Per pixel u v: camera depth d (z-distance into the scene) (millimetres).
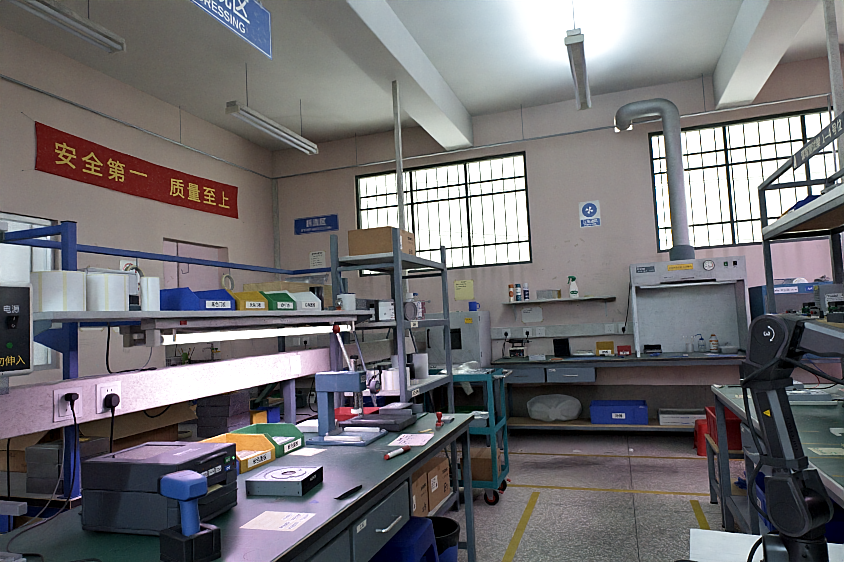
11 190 3854
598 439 5313
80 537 1286
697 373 5250
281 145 6717
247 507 1440
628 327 5424
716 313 5129
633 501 3550
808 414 2152
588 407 5552
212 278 7120
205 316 1661
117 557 1159
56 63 4241
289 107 5566
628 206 5515
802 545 866
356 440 2106
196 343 7158
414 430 2336
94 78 4552
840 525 1920
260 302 1969
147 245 4953
